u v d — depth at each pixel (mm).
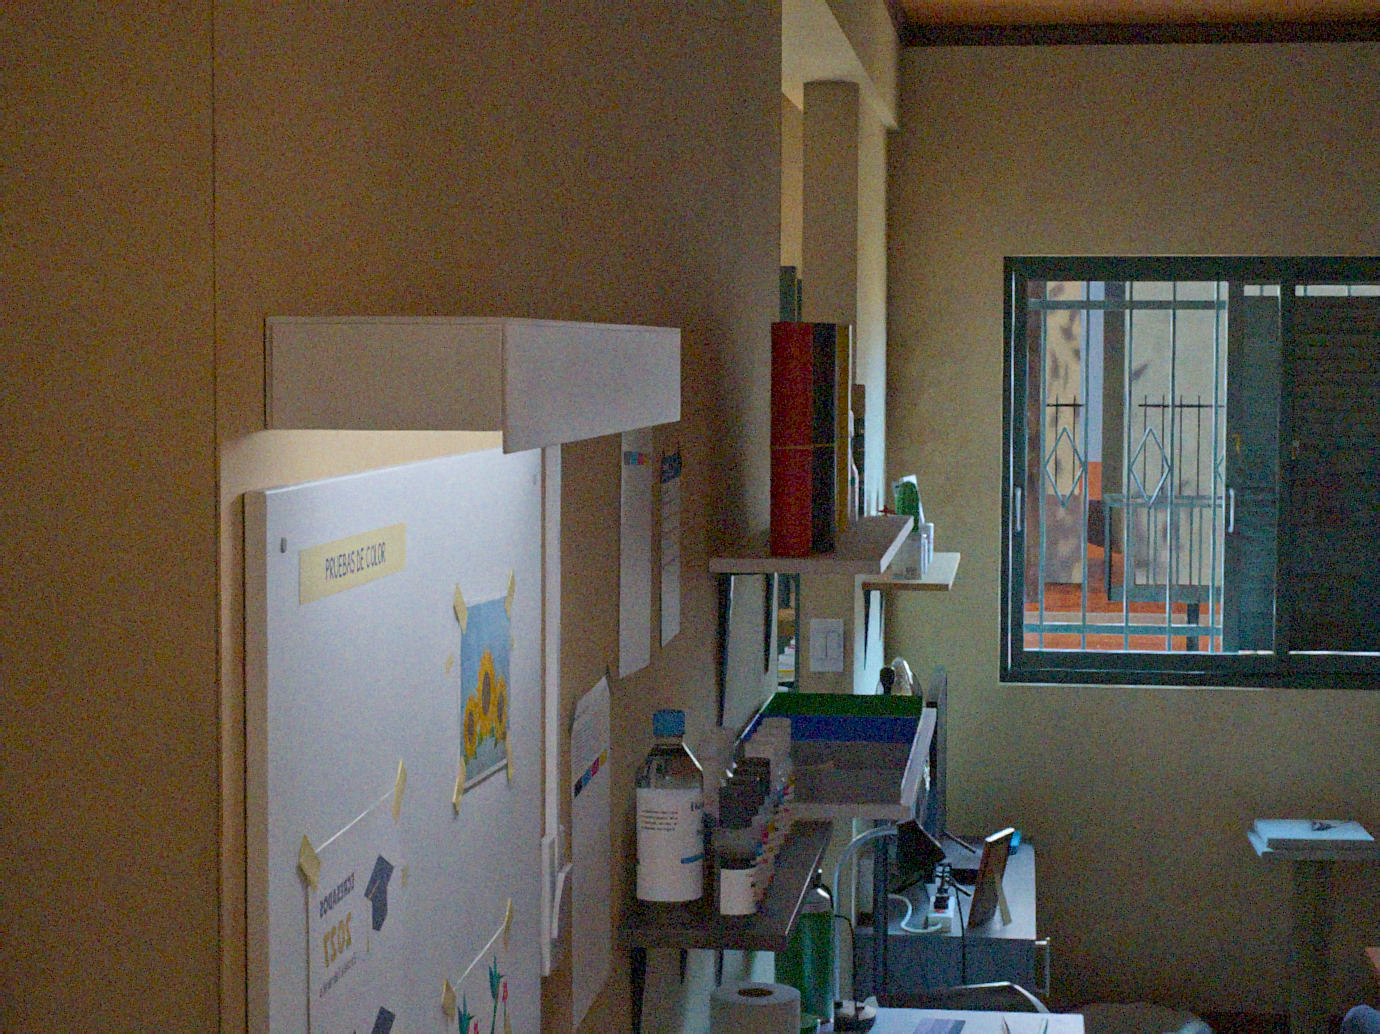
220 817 1302
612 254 2510
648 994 2815
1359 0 6316
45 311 1297
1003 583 6958
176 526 1296
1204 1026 6631
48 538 1304
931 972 5752
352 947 1507
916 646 6967
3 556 1308
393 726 1604
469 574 1819
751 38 3737
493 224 1949
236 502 1323
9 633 1310
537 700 2079
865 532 3758
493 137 1945
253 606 1333
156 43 1282
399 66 1654
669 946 2563
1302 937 6631
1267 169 6780
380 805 1569
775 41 4088
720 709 3426
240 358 1327
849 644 5682
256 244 1352
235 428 1320
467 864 1823
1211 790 6894
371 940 1551
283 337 1362
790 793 3061
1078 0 6338
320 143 1471
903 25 6635
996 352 6895
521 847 2020
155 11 1281
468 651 1812
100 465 1299
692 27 3085
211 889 1305
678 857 2585
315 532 1423
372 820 1550
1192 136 6799
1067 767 6937
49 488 1303
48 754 1311
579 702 2341
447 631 1751
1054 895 6962
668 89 2887
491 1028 1906
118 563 1300
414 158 1697
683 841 2586
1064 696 6927
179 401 1292
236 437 1322
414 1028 1669
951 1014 4161
